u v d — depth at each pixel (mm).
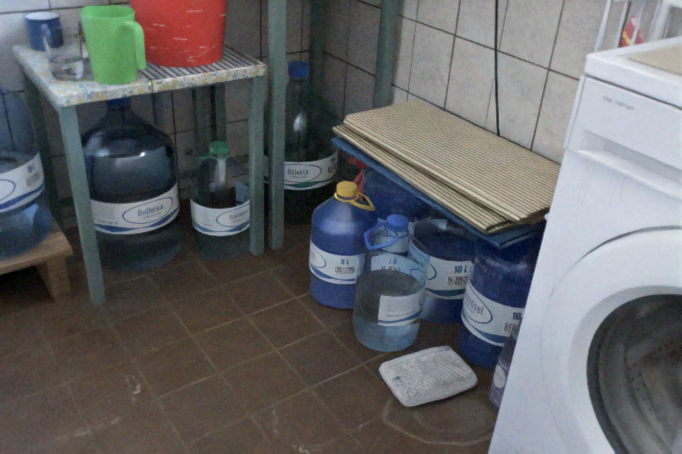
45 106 1838
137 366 1550
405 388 1476
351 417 1451
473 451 1389
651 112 812
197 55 1630
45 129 1814
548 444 1126
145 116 2023
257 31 2111
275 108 1768
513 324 1505
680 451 1035
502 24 1598
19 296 1748
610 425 998
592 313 939
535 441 1151
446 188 1466
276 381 1533
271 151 1845
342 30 2138
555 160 1573
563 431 1047
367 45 2052
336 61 2212
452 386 1501
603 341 980
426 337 1697
